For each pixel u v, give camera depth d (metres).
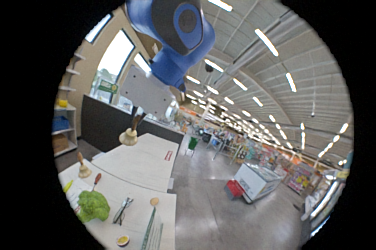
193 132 7.971
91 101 0.519
